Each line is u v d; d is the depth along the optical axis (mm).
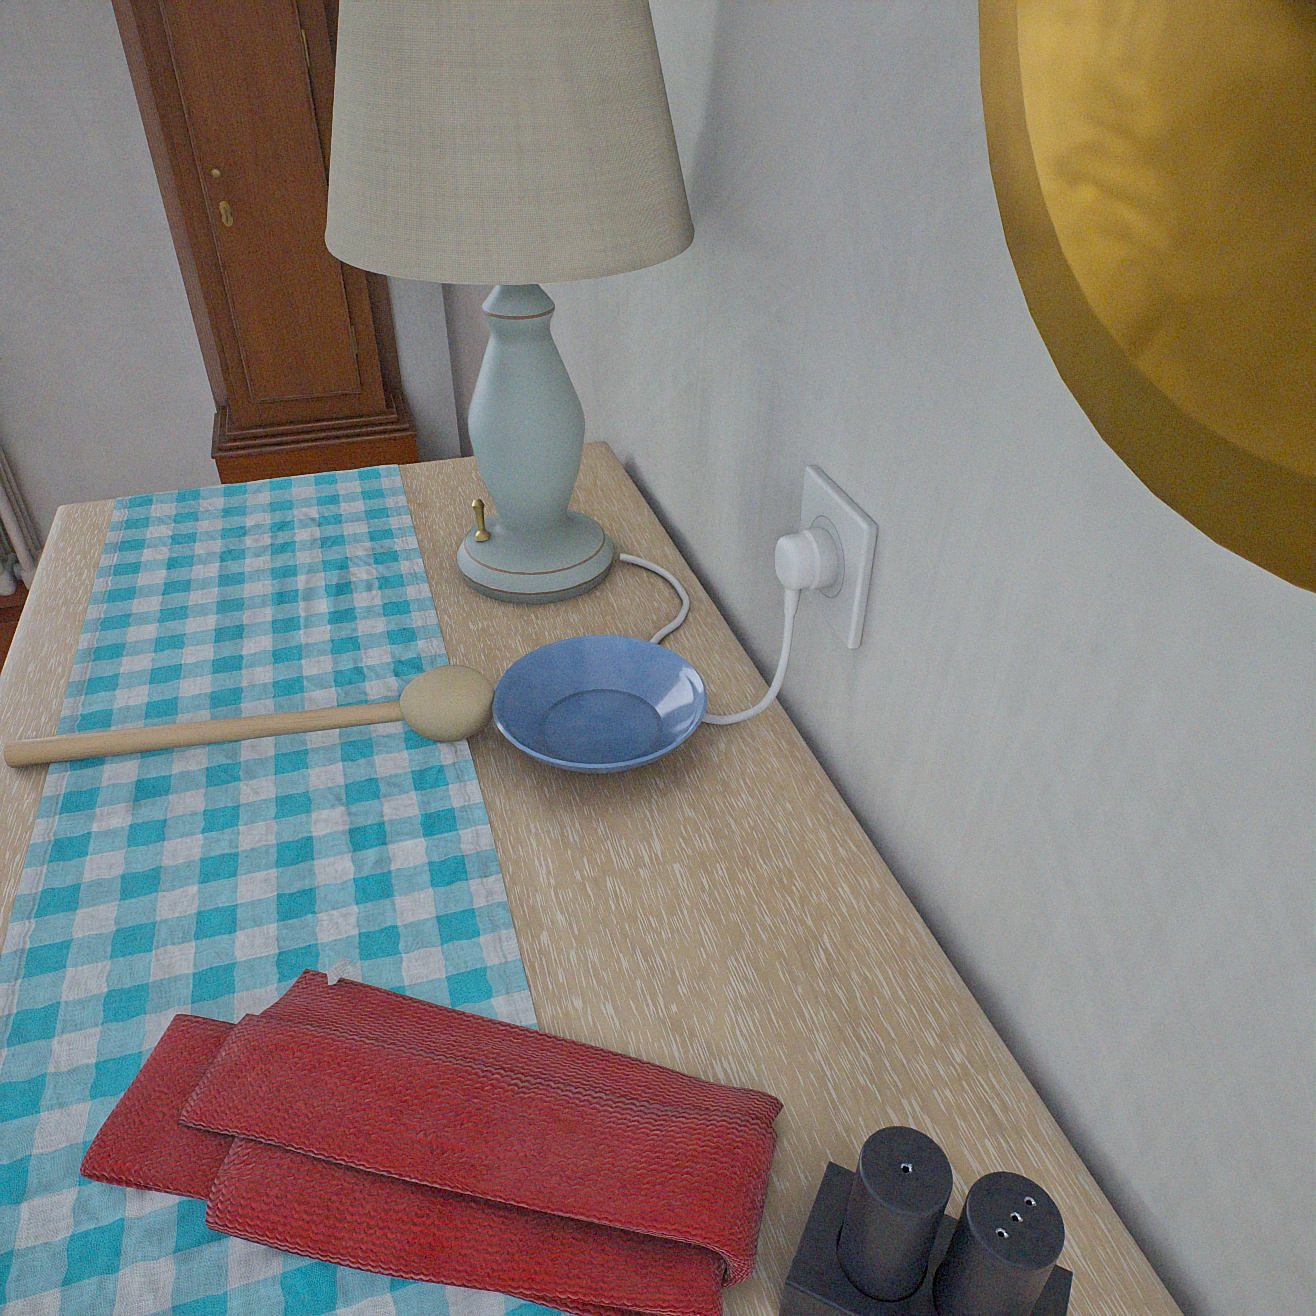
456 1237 405
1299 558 225
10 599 2602
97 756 647
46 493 2490
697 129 723
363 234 620
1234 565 336
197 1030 483
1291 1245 363
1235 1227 389
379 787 636
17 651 751
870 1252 361
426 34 559
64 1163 442
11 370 2318
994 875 512
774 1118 452
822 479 610
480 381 754
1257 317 220
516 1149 428
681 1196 406
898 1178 349
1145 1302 404
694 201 752
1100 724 414
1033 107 276
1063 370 289
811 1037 498
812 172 569
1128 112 244
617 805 627
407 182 592
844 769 667
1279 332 215
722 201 701
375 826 609
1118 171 250
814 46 543
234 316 2170
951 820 544
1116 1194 458
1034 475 427
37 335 2294
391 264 614
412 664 741
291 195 2076
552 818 618
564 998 514
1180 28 225
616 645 717
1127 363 260
